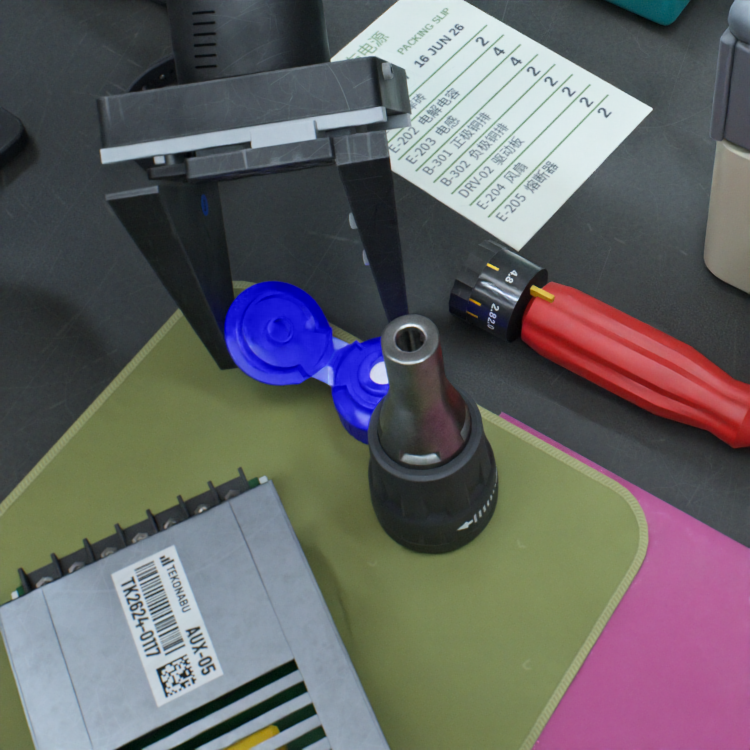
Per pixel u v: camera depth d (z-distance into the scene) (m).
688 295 0.629
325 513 0.563
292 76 0.518
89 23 0.724
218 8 0.523
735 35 0.513
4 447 0.582
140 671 0.483
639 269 0.637
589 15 0.730
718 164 0.572
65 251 0.640
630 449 0.584
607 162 0.673
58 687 0.479
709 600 0.545
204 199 0.569
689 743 0.514
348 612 0.539
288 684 0.480
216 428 0.585
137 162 0.667
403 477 0.512
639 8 0.716
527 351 0.611
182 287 0.549
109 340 0.613
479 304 0.593
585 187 0.664
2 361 0.606
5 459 0.579
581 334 0.581
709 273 0.636
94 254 0.639
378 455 0.517
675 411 0.573
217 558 0.507
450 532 0.539
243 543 0.511
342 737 0.470
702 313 0.623
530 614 0.539
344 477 0.572
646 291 0.630
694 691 0.525
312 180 0.665
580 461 0.580
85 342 0.612
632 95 0.698
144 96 0.519
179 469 0.574
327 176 0.667
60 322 0.618
